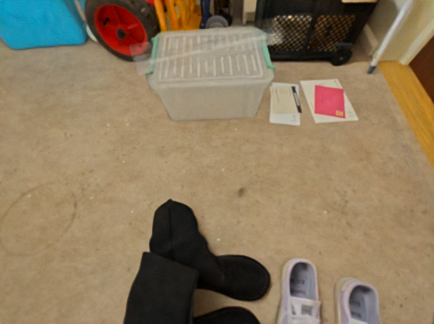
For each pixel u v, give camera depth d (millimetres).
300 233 588
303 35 845
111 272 548
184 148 735
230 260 507
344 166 689
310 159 704
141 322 367
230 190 655
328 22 800
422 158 698
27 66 974
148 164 706
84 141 758
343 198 635
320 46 882
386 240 574
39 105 850
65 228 606
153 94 869
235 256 548
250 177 676
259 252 566
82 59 994
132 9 763
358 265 545
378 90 857
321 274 537
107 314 504
